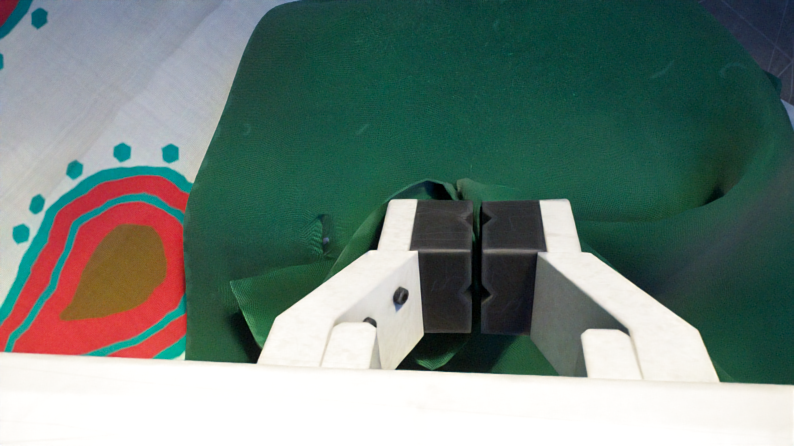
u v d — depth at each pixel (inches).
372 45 4.67
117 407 2.11
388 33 4.67
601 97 4.60
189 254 4.97
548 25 4.62
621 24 4.64
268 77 4.94
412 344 3.68
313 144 4.65
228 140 4.92
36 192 5.86
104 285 5.66
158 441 1.98
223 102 6.03
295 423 2.00
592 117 4.56
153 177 5.89
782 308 4.98
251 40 5.26
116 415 2.09
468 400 2.04
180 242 5.72
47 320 5.62
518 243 3.35
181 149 5.94
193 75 6.09
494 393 2.06
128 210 5.82
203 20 6.19
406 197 4.11
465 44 4.62
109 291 5.65
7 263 5.71
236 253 4.80
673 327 2.63
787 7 5.95
